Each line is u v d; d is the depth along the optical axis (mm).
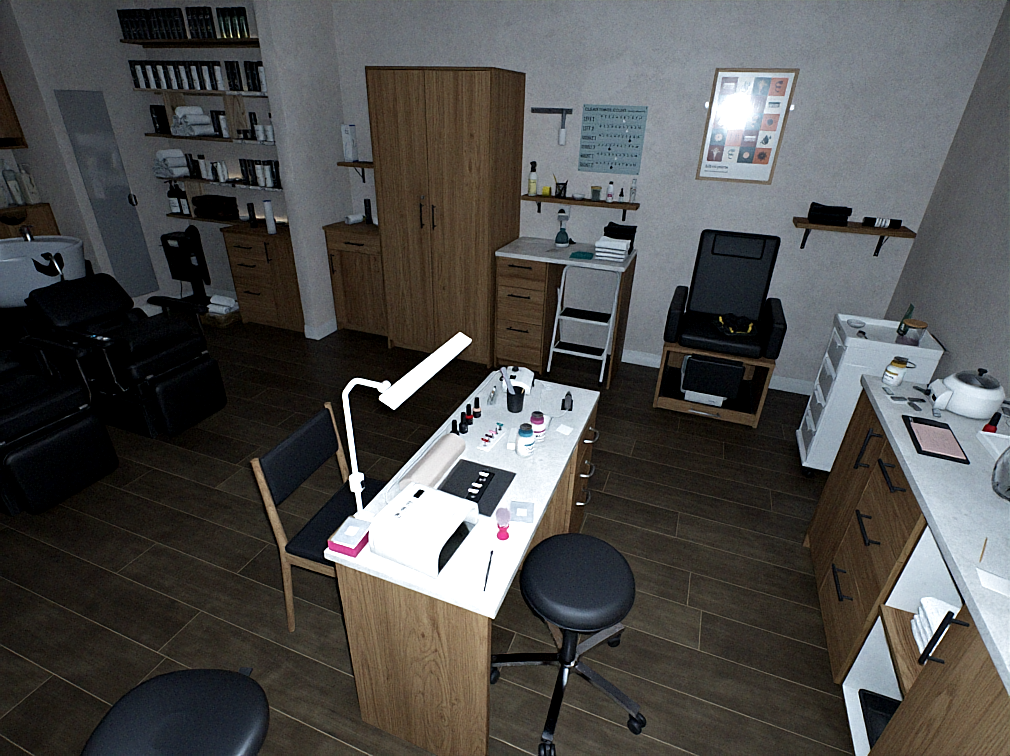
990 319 2203
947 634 1209
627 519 2592
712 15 3085
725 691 1836
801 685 1863
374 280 4250
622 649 1967
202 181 4425
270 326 4648
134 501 2604
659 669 1901
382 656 1495
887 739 1374
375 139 3565
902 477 1594
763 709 1784
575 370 4047
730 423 3423
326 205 4216
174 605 2080
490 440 1815
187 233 4545
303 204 3979
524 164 3846
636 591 2206
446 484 1611
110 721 1166
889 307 3371
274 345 4295
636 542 2456
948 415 1797
